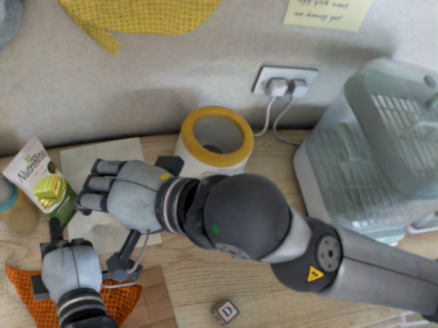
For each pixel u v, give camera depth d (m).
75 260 0.386
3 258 0.587
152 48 0.442
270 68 0.491
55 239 0.489
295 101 0.595
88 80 0.492
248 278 0.588
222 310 0.539
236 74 0.514
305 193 0.606
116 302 0.559
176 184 0.308
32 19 0.351
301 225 0.265
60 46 0.410
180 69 0.494
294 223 0.265
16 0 0.289
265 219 0.245
